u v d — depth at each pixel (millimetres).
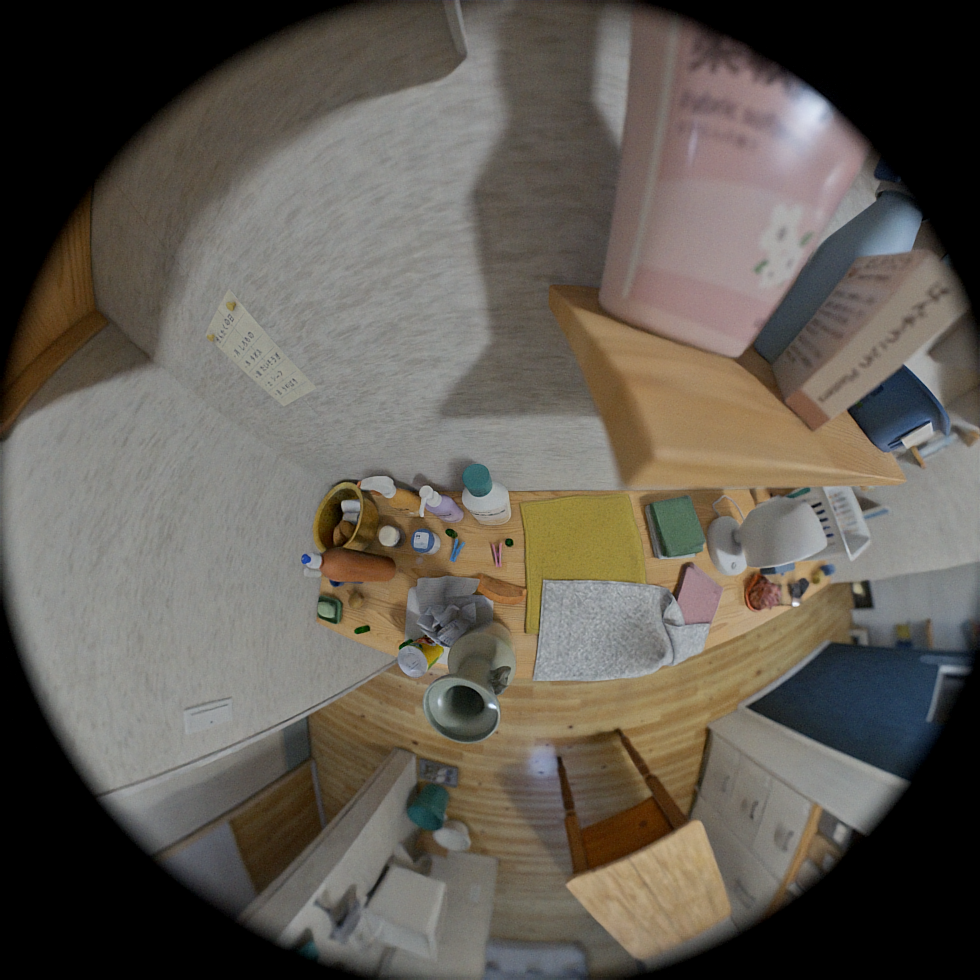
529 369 211
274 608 312
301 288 90
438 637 338
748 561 262
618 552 443
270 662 240
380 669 679
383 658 728
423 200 55
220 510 214
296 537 435
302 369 178
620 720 663
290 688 257
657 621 326
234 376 144
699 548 374
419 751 661
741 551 326
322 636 447
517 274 114
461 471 466
